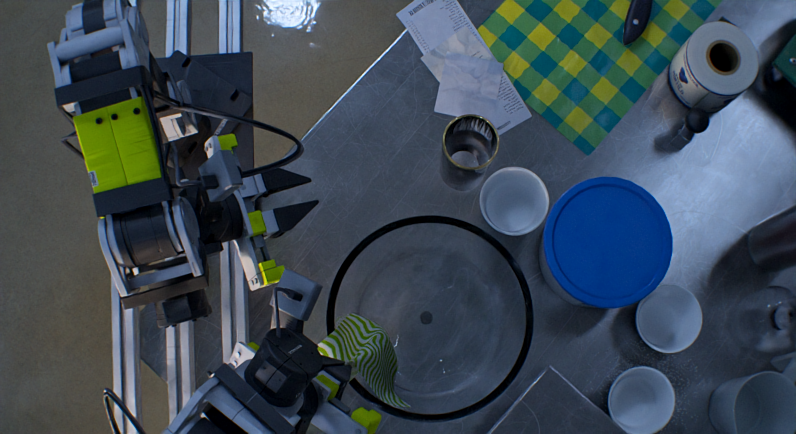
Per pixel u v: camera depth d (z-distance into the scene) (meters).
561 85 1.311
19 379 2.113
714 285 1.272
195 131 1.184
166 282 0.967
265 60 2.232
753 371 1.254
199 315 0.974
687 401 1.248
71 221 2.171
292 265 1.272
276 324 0.864
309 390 0.953
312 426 1.240
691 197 1.290
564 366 1.254
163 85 1.045
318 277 1.270
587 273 1.153
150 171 0.885
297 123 2.209
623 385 1.242
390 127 1.302
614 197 1.168
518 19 1.326
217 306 1.263
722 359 1.256
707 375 1.253
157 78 1.014
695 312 1.214
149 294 0.924
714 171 1.296
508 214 1.277
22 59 2.231
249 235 1.009
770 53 1.324
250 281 1.028
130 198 0.881
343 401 1.246
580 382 1.251
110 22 0.902
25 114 2.210
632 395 1.240
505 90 1.310
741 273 1.275
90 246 2.162
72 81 0.866
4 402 2.104
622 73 1.315
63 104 0.857
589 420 1.151
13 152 2.195
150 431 2.099
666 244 1.156
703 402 1.248
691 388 1.250
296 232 1.279
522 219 1.276
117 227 0.885
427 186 1.290
